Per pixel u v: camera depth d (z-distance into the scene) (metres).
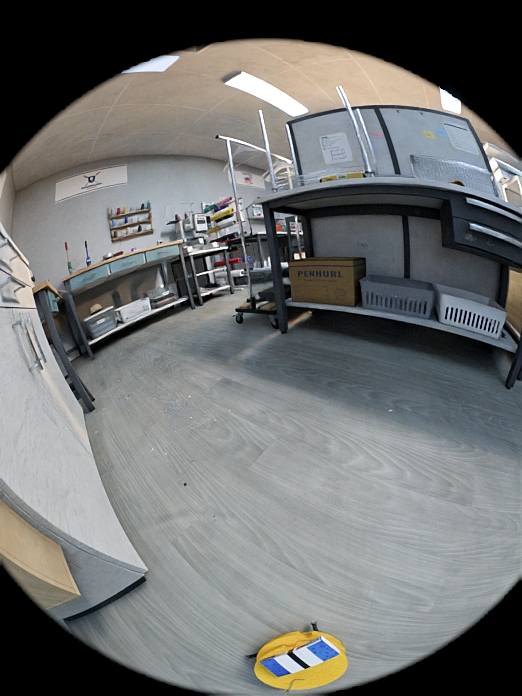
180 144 1.572
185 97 0.553
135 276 2.290
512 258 0.291
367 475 0.463
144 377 1.109
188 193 2.378
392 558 0.255
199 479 0.527
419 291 0.756
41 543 0.063
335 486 0.459
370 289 0.922
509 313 0.680
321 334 1.260
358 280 1.022
